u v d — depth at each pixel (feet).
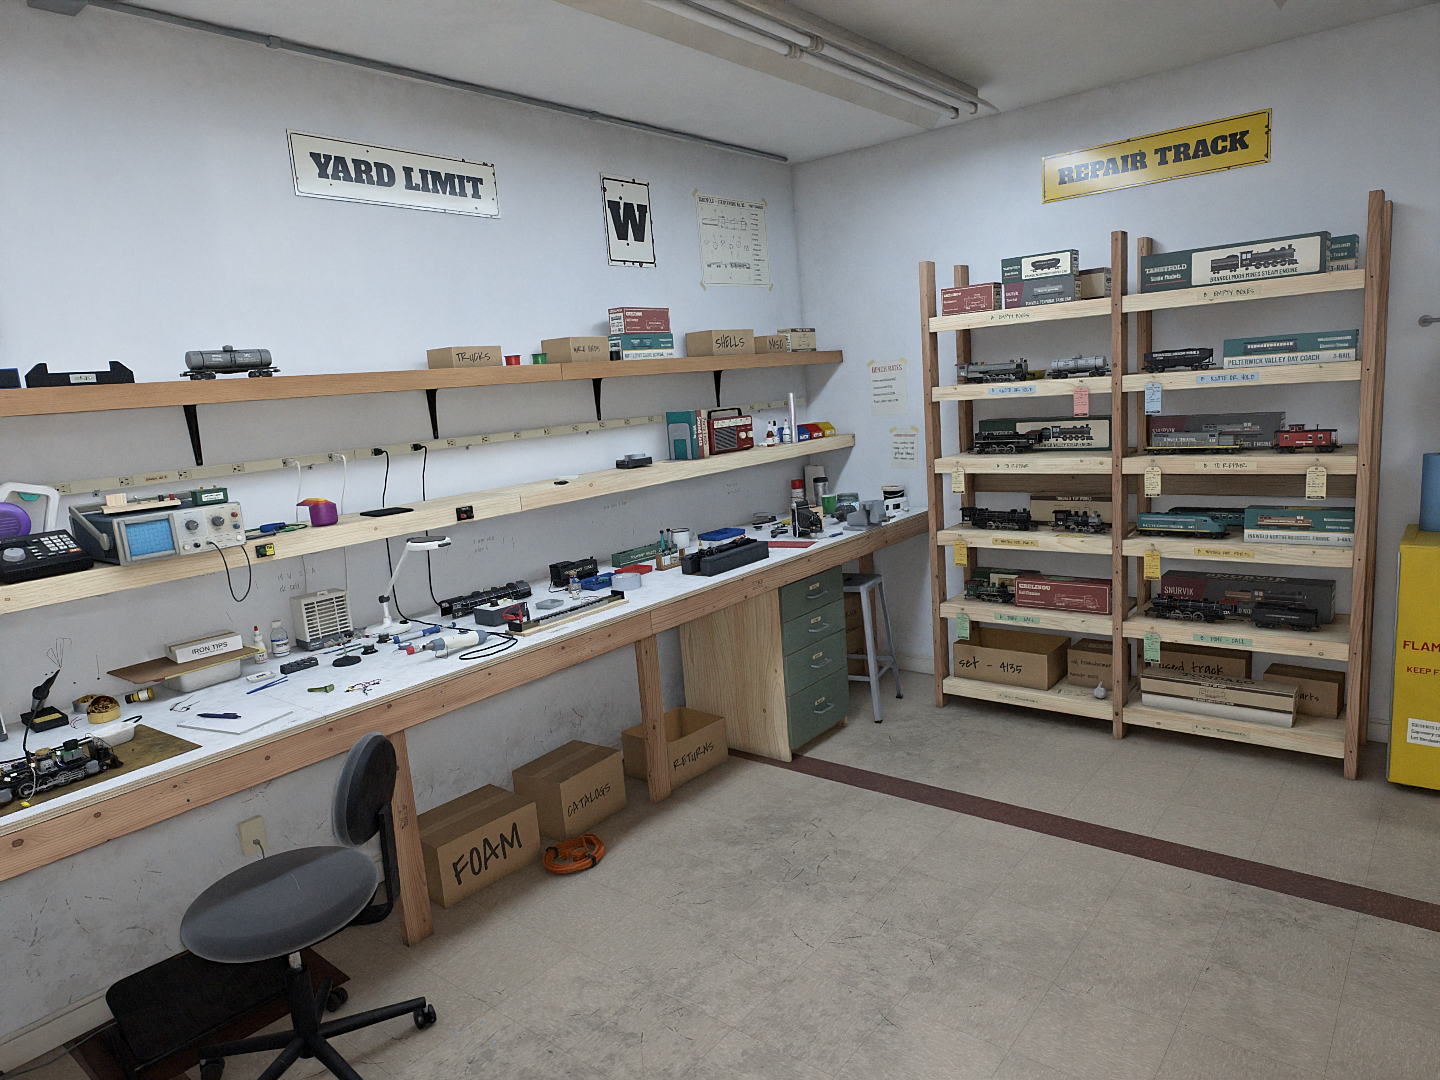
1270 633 11.694
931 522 14.202
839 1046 7.503
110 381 7.664
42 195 7.884
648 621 10.385
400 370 10.577
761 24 8.822
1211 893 9.183
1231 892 9.173
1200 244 12.521
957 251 14.663
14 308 7.775
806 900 9.620
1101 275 12.737
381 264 10.329
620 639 10.055
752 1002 8.114
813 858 10.442
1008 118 13.794
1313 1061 6.961
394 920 9.856
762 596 12.821
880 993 8.100
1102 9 9.967
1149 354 12.126
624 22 8.341
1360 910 8.727
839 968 8.483
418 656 8.992
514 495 10.687
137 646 8.627
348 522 9.293
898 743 13.442
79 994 8.406
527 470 12.068
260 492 9.428
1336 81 11.283
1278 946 8.305
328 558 10.026
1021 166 13.804
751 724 13.397
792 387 16.613
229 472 9.124
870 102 11.618
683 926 9.332
